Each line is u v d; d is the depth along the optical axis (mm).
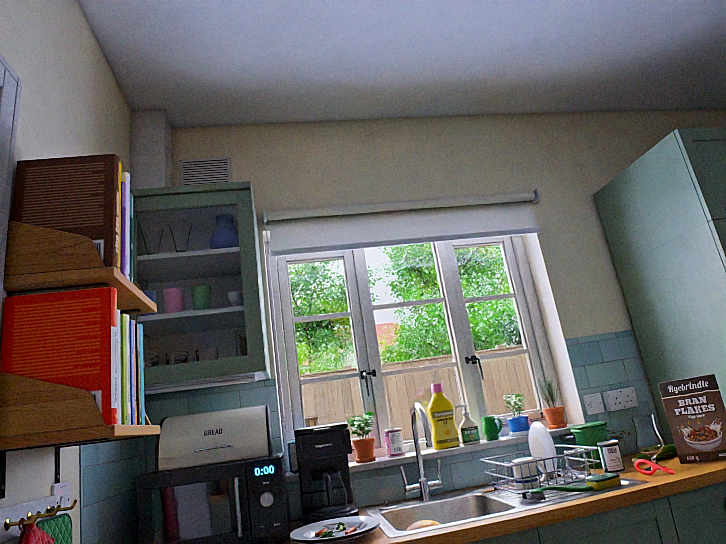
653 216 2068
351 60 2015
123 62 1828
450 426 2020
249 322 1727
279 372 1980
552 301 2280
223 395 1935
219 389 1940
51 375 939
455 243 2473
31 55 1187
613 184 2301
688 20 2033
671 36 2124
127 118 2026
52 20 1326
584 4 1878
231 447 1569
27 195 1043
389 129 2434
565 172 2501
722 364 1784
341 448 1662
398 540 1314
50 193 1052
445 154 2433
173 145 2248
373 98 2284
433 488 1828
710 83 2530
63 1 1412
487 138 2499
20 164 1063
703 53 2270
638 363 2222
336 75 2092
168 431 1600
